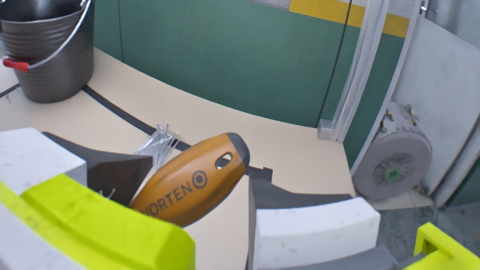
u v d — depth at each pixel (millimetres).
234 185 84
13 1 325
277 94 669
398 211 710
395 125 792
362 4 550
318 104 642
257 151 413
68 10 512
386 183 777
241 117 510
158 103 486
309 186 335
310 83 634
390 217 691
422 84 1148
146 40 761
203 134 432
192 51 714
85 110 369
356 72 408
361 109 610
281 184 338
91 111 376
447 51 945
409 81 1325
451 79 856
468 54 748
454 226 501
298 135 472
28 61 268
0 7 270
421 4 1325
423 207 679
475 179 519
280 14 614
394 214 700
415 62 1296
